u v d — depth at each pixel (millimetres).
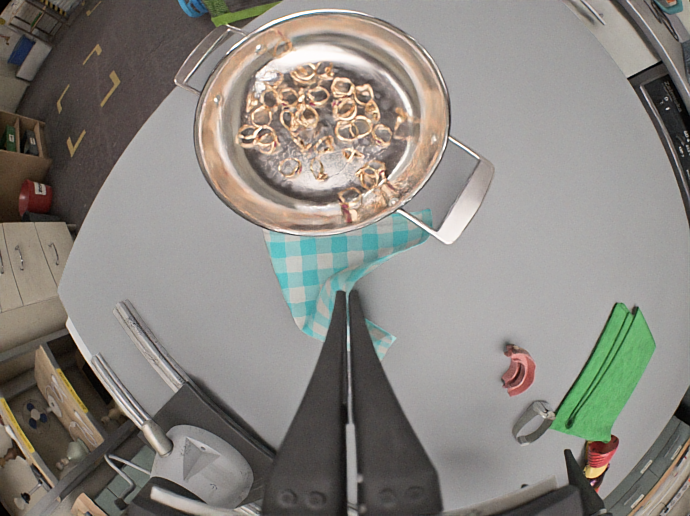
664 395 274
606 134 235
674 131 255
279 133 242
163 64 992
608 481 297
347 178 246
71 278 262
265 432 273
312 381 83
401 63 217
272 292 258
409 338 260
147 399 275
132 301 262
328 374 86
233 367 266
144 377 271
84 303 265
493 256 252
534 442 274
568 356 261
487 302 256
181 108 242
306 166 245
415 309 258
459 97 238
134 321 249
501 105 238
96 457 531
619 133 233
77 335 274
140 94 1007
